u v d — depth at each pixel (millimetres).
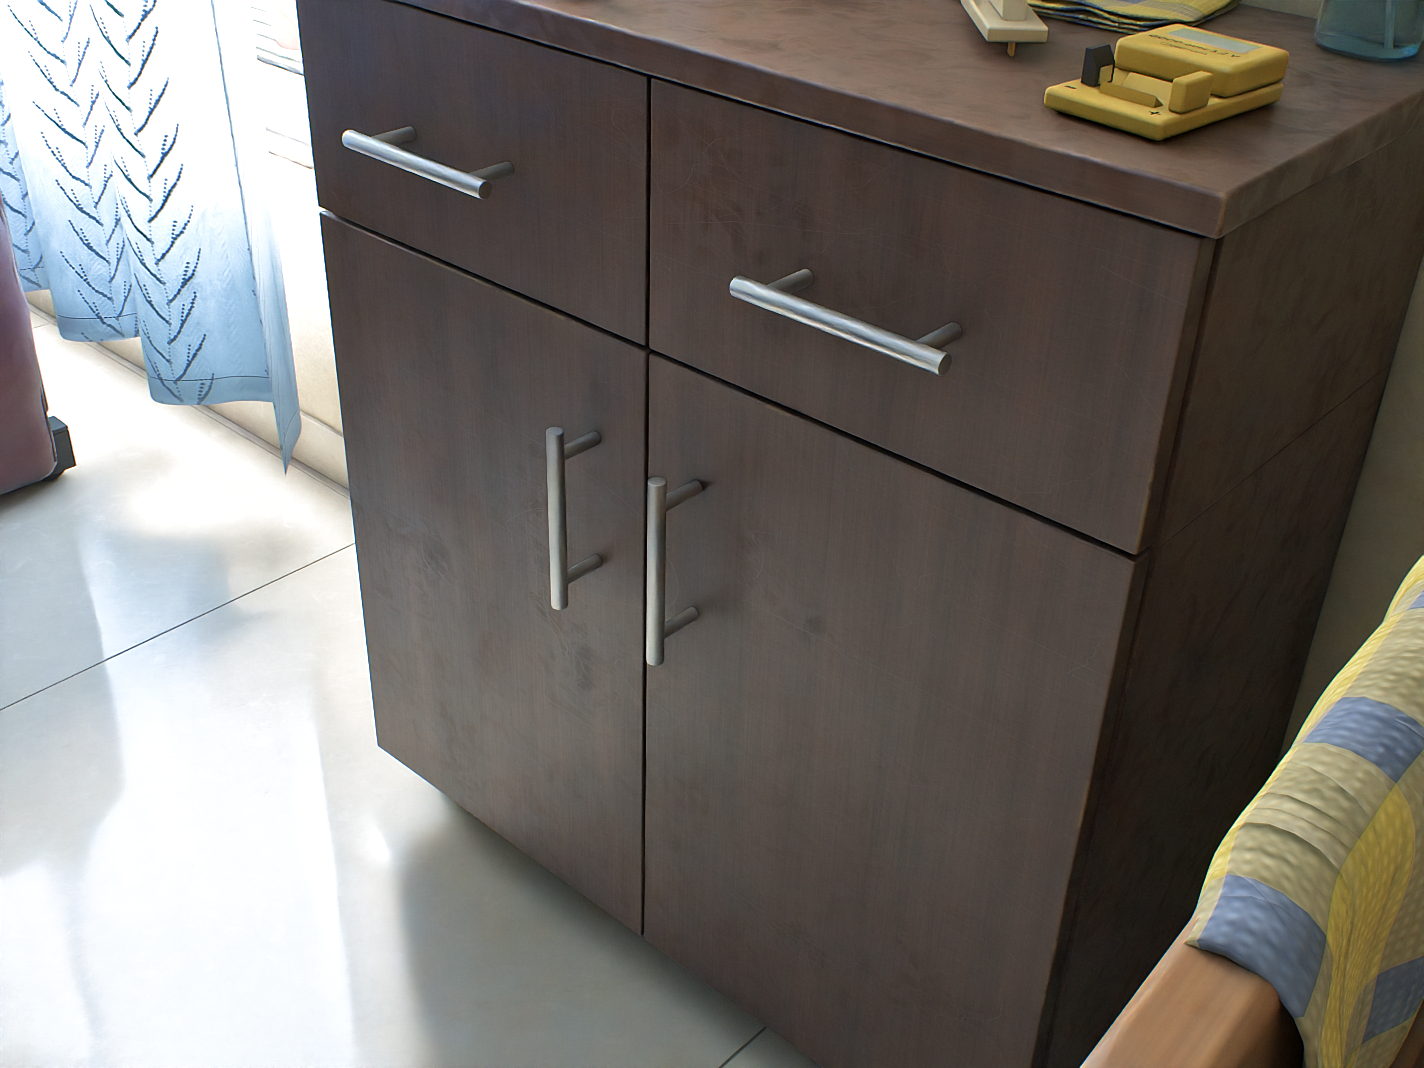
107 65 1657
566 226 997
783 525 966
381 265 1154
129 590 1795
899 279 831
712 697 1082
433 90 1035
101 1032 1263
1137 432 767
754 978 1181
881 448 893
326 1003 1295
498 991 1311
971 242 790
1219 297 742
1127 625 824
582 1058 1255
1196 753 1010
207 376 1851
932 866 993
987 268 790
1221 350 770
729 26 902
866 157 815
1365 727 278
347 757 1559
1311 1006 233
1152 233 720
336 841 1457
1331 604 1118
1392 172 865
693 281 937
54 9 1790
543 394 1081
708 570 1032
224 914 1376
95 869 1418
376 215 1134
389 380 1207
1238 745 1083
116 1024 1271
